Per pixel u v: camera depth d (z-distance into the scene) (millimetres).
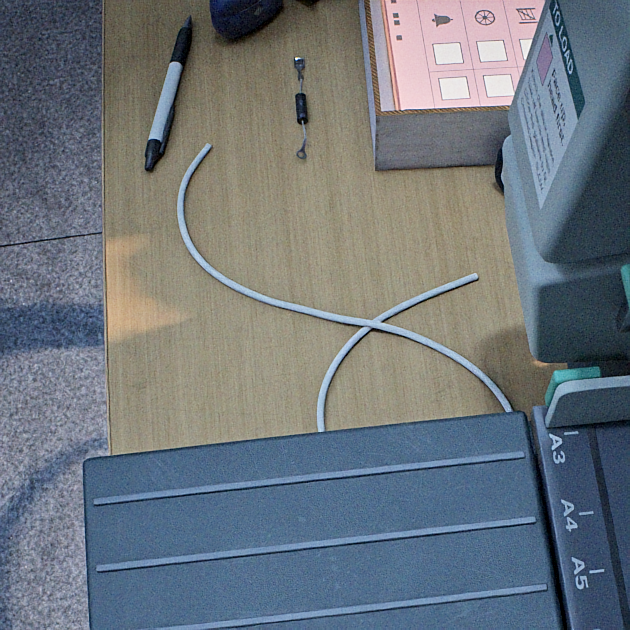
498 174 732
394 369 704
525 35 755
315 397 697
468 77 742
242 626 546
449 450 578
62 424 1464
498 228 738
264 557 558
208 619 547
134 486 567
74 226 1558
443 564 559
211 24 788
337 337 710
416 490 571
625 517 568
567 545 562
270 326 711
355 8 795
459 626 550
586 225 457
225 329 709
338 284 722
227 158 750
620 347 575
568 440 580
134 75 771
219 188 742
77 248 1547
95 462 570
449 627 550
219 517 563
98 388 1481
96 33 1670
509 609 553
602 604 553
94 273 1535
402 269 726
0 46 1660
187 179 740
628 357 588
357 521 565
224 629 546
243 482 567
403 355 707
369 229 735
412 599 551
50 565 1404
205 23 788
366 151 755
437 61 745
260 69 775
